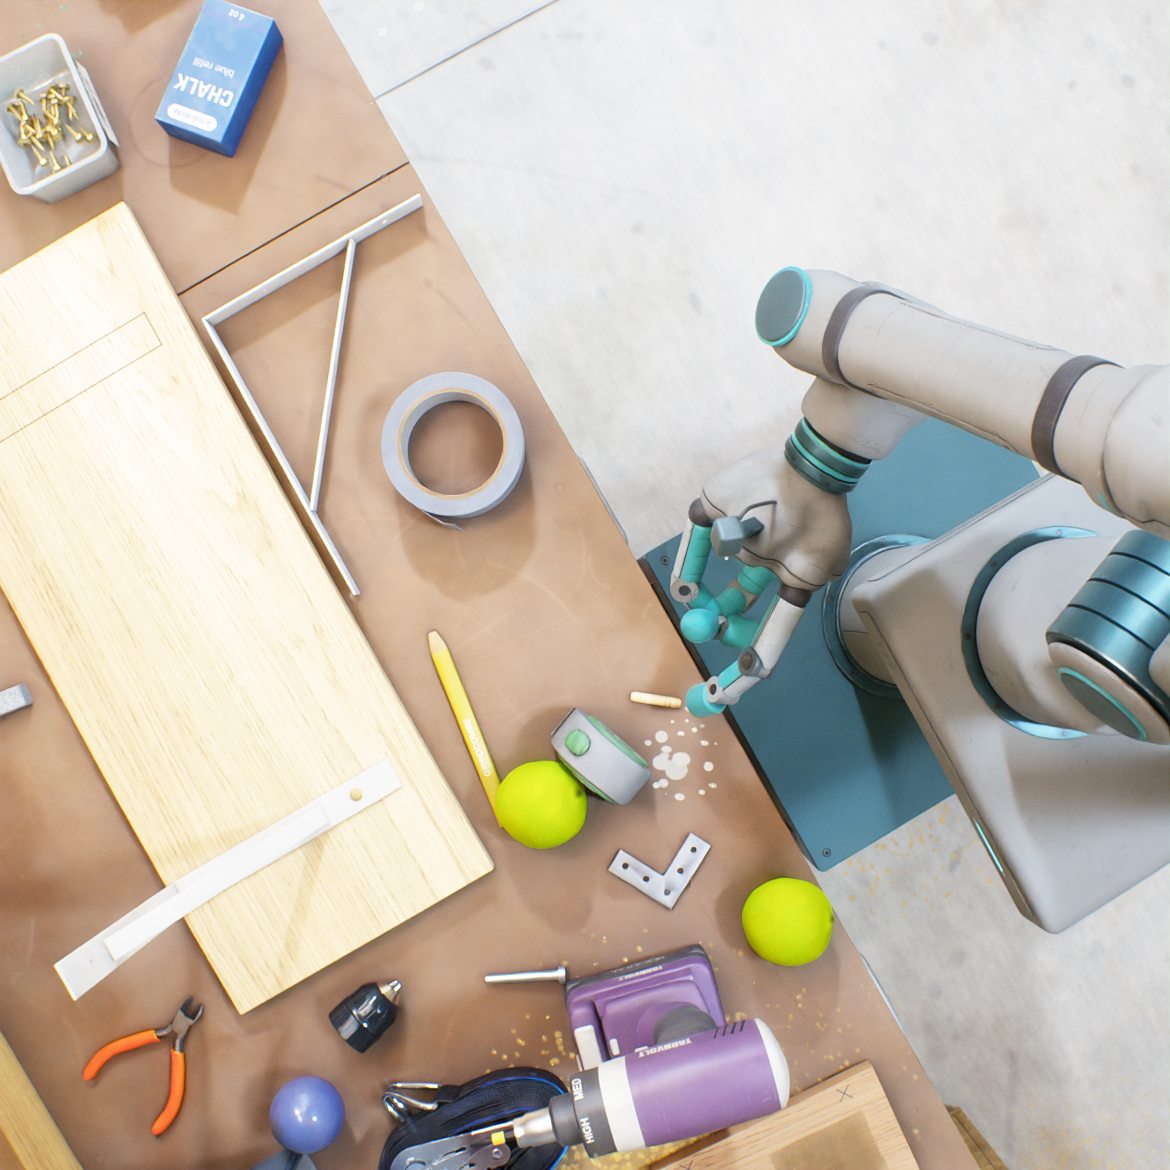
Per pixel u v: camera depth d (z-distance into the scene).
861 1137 1.047
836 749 1.676
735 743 1.071
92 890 1.047
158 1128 1.036
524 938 1.060
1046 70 2.020
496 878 1.061
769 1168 1.045
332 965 1.053
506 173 1.981
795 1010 1.068
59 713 1.050
